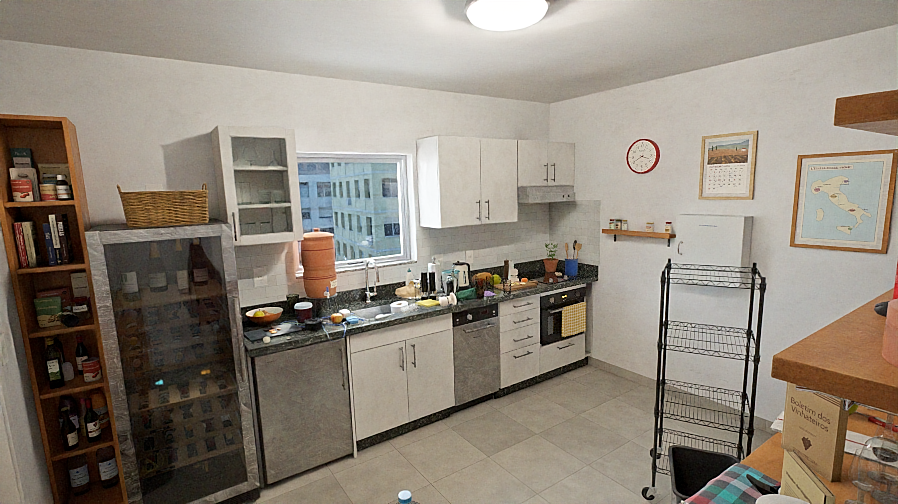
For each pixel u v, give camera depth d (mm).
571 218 4342
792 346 634
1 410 1767
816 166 2718
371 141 3396
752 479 1173
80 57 2396
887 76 2427
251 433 2479
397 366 3057
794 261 2877
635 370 3950
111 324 2062
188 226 2198
